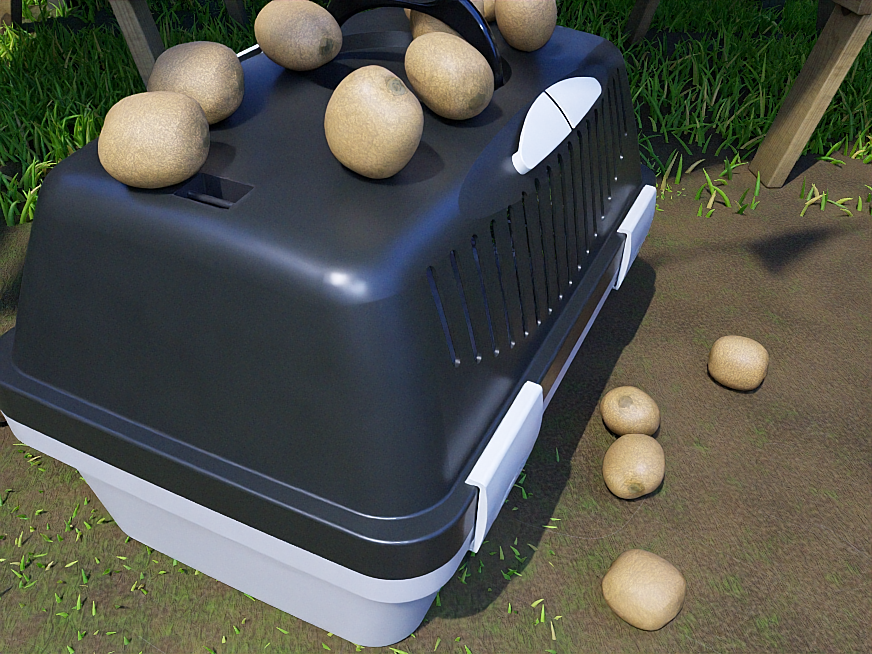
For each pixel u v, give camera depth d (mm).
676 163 1087
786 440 658
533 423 449
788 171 1025
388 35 573
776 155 1027
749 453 644
